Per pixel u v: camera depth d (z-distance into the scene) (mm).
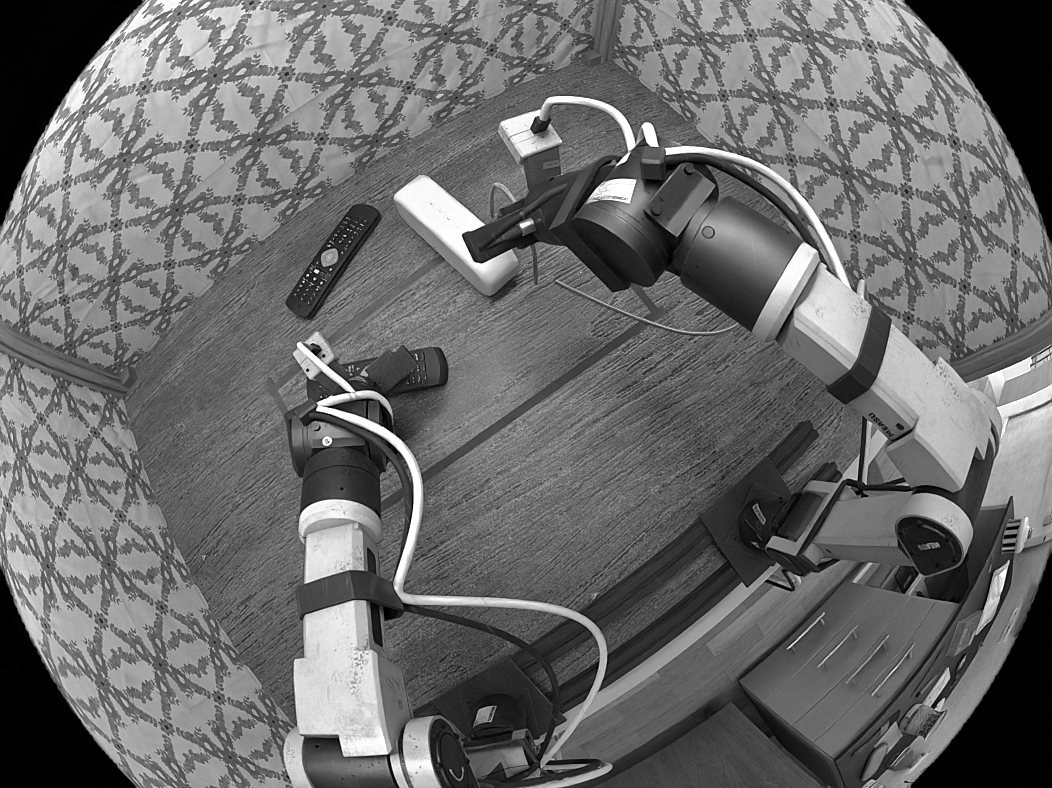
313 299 623
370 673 196
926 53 151
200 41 264
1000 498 866
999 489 910
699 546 556
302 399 622
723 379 624
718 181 683
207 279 637
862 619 958
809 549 374
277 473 603
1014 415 1061
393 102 595
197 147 413
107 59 120
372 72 512
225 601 567
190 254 561
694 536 558
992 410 148
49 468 331
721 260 202
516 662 531
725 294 210
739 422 613
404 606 270
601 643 337
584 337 634
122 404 614
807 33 342
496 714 455
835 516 357
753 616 1262
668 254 228
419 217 583
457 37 535
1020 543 452
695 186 210
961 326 409
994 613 517
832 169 499
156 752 210
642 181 216
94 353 511
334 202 677
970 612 555
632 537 588
